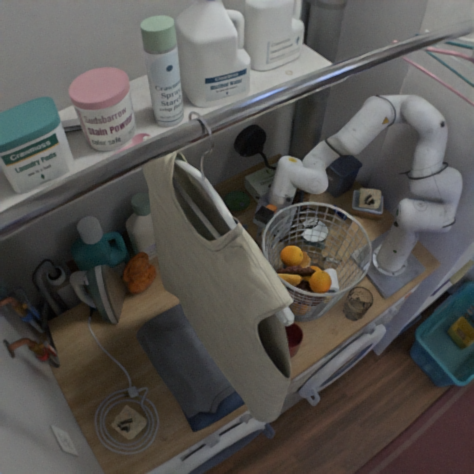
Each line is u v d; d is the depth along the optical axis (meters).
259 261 0.531
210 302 0.741
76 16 0.816
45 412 0.900
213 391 1.157
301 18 1.191
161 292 1.388
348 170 1.607
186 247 0.700
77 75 0.927
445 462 1.825
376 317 1.356
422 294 1.624
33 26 0.773
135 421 1.115
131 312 1.347
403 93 1.238
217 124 0.476
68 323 1.321
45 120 0.737
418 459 1.846
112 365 1.247
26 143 0.731
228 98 0.954
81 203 1.231
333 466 1.857
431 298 1.962
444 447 1.870
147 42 0.751
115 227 1.401
